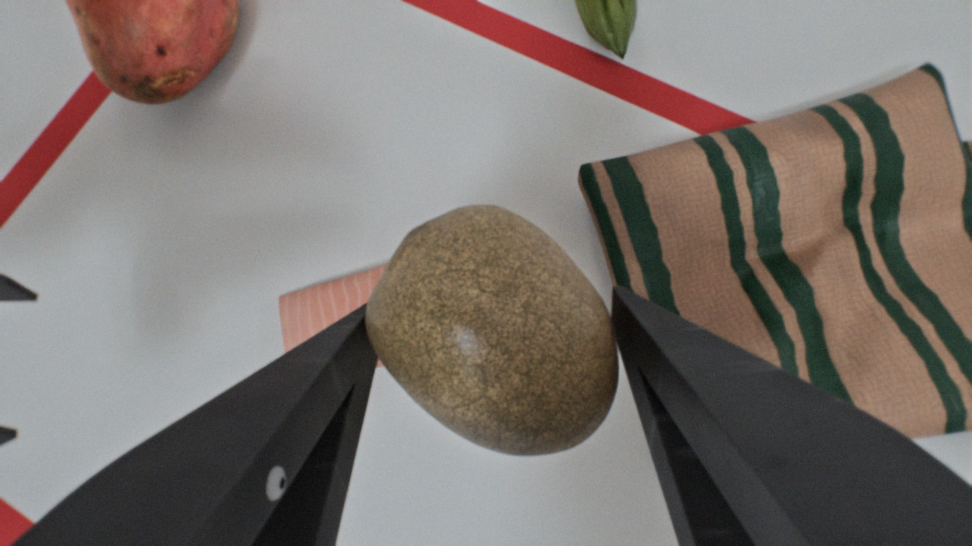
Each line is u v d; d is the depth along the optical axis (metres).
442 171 0.341
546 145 0.341
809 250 0.295
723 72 0.345
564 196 0.332
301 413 0.095
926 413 0.262
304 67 0.368
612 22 0.330
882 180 0.291
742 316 0.289
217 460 0.081
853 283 0.290
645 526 0.283
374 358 0.131
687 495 0.101
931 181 0.292
